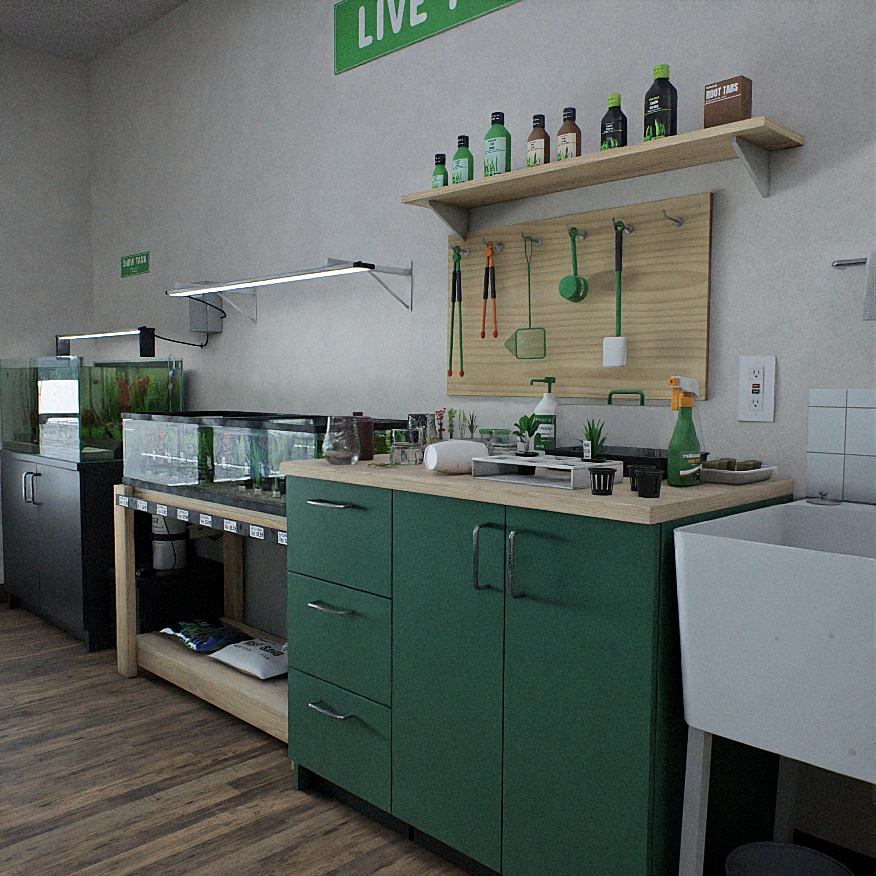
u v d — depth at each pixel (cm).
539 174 211.5
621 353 210.3
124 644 316.6
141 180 401.5
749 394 194.8
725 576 137.7
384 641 198.4
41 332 427.3
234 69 341.1
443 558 183.3
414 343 273.8
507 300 243.4
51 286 429.6
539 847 167.8
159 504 290.5
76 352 440.3
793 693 131.6
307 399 315.9
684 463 172.3
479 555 175.8
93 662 333.4
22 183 417.1
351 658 207.5
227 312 352.6
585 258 223.8
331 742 214.8
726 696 139.7
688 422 173.8
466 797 181.6
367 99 284.7
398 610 194.5
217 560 367.2
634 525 149.2
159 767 243.1
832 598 125.8
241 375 347.1
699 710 143.6
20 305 419.5
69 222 434.2
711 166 199.5
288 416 295.2
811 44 182.0
